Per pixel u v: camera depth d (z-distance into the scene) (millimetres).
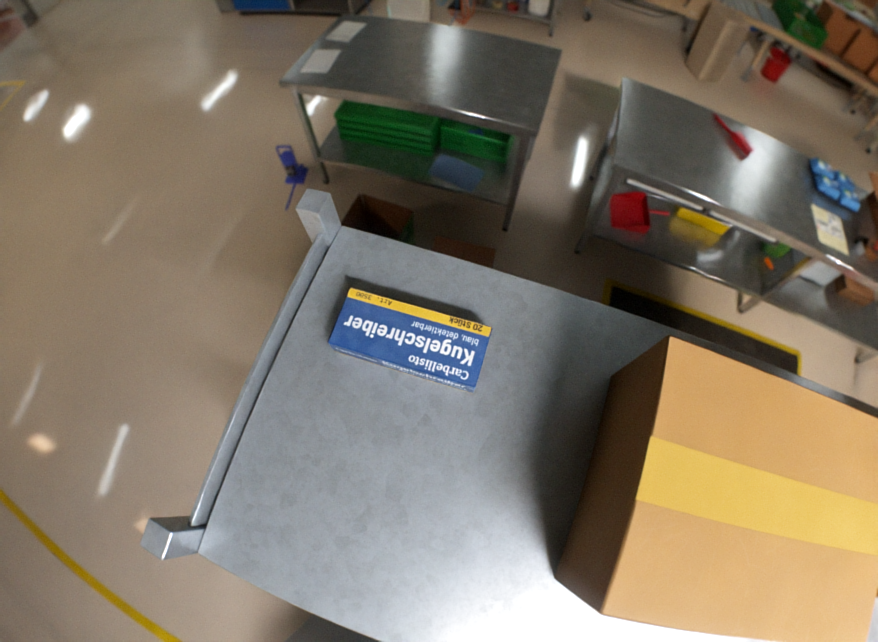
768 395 286
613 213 2206
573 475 393
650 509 260
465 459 402
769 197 1592
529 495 387
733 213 1574
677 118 1767
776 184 1625
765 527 247
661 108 1790
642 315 2226
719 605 229
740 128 1766
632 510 262
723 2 2640
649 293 2285
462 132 2193
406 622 343
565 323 452
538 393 424
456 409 420
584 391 424
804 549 236
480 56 1846
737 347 2141
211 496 388
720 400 287
